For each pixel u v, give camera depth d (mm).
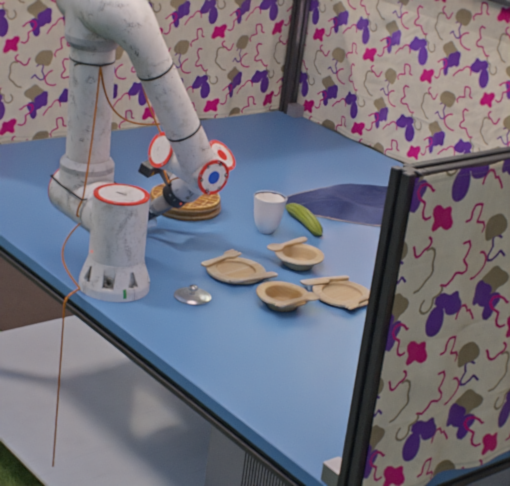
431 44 3477
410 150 3610
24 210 2969
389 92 3627
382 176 3494
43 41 3336
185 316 2555
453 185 1838
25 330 3625
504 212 1951
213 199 3072
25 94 3371
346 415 2266
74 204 2610
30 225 2891
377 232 3102
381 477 2013
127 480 2995
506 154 1924
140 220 2545
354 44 3710
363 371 1935
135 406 3307
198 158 2599
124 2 2389
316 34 3826
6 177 3151
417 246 1837
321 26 3805
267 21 3802
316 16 3815
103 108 2568
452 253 1896
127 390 3378
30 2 3277
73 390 3347
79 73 2531
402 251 1855
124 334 2475
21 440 3102
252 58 3829
